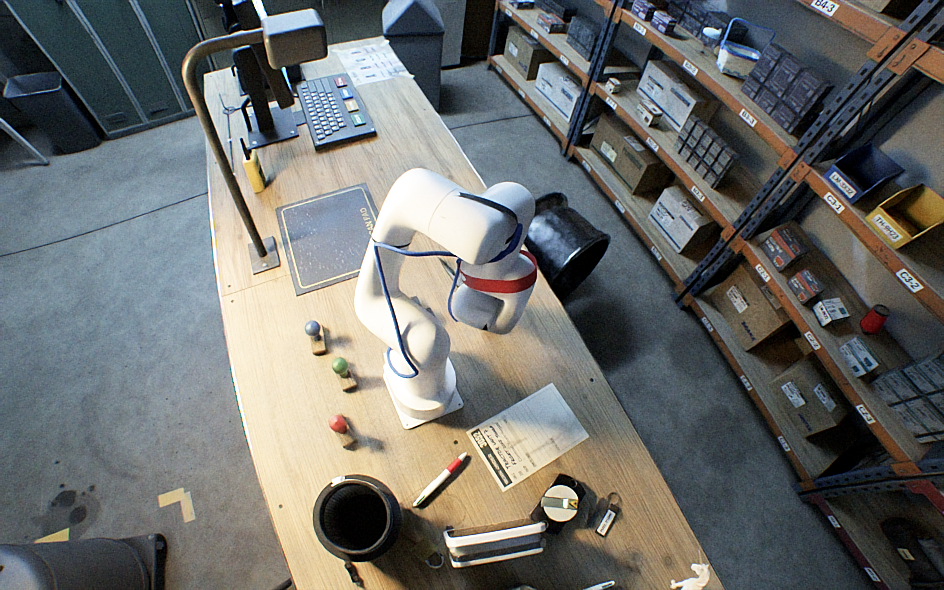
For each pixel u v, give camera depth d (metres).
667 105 2.077
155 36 2.121
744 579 1.521
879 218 1.163
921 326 1.457
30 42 2.161
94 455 1.471
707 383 2.018
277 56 0.581
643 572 0.719
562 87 2.663
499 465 0.807
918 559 1.412
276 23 0.570
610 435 0.864
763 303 1.804
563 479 0.791
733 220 1.767
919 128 1.288
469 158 2.654
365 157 1.209
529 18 2.615
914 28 0.940
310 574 0.658
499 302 0.758
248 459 1.587
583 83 2.317
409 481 0.774
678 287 2.195
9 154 2.294
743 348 1.987
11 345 1.654
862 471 1.421
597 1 1.950
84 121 2.266
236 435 1.630
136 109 2.395
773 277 1.621
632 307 2.205
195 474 1.514
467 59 3.342
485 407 0.869
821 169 1.322
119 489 1.423
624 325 2.141
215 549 1.379
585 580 0.705
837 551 1.607
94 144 2.396
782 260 1.604
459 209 0.527
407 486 0.768
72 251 1.969
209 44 0.540
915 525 1.571
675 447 1.827
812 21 1.472
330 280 0.977
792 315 1.576
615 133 2.375
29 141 2.378
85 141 2.349
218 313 1.907
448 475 0.779
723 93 1.539
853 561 1.589
